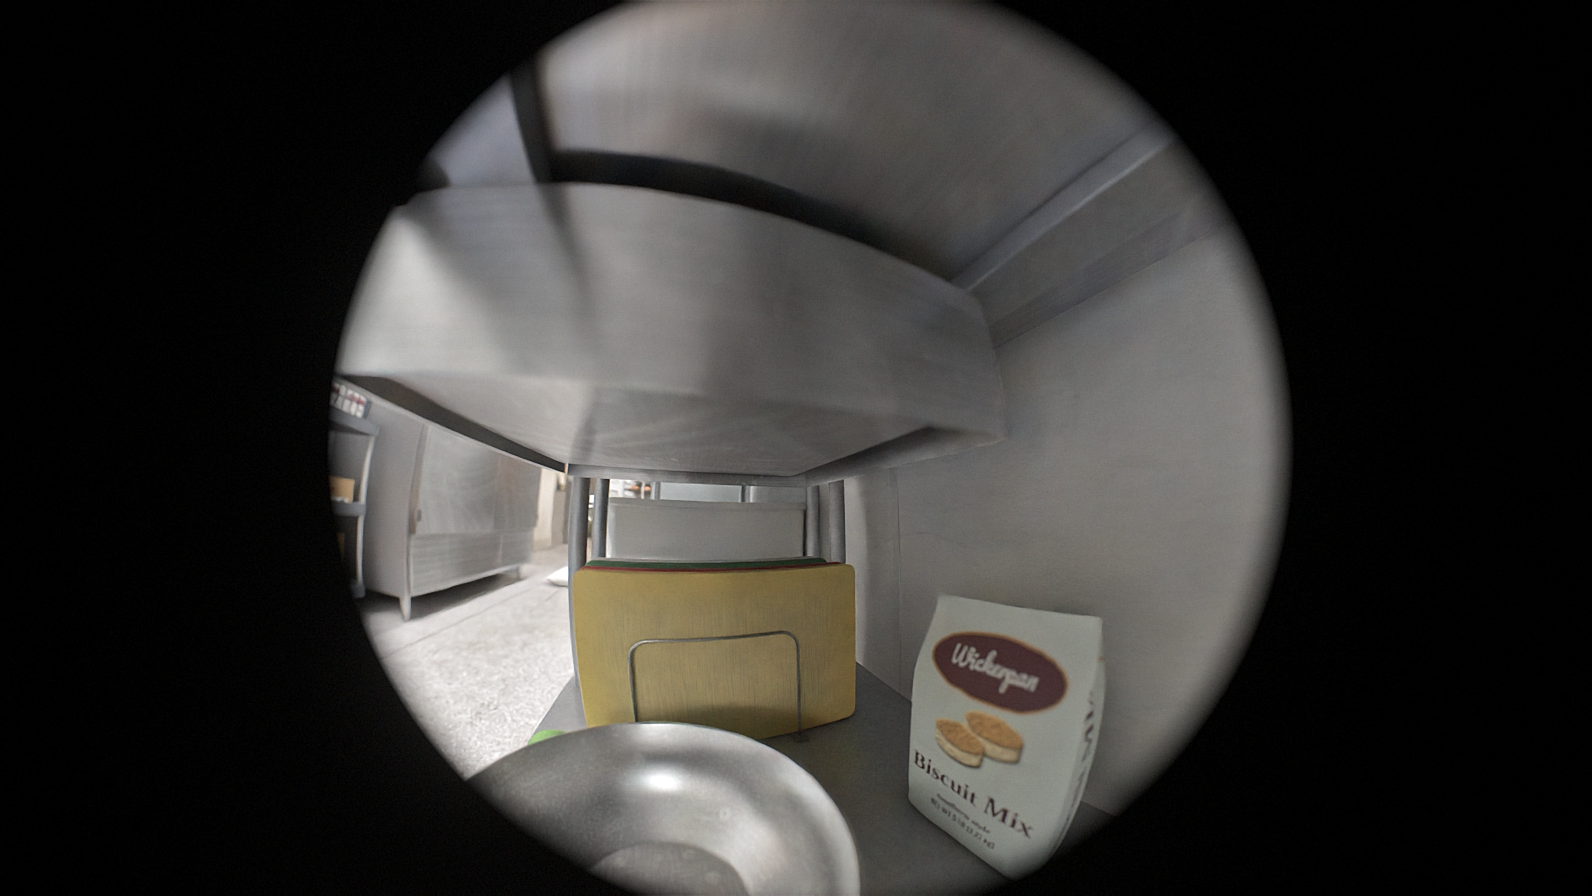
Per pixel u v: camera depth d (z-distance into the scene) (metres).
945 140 0.148
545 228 0.129
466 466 1.104
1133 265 0.212
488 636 0.813
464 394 0.165
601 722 0.295
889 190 0.197
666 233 0.161
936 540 0.557
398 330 0.082
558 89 0.086
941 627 0.298
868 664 0.706
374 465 0.641
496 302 0.112
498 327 0.112
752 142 0.157
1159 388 0.223
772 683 0.408
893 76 0.109
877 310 0.214
